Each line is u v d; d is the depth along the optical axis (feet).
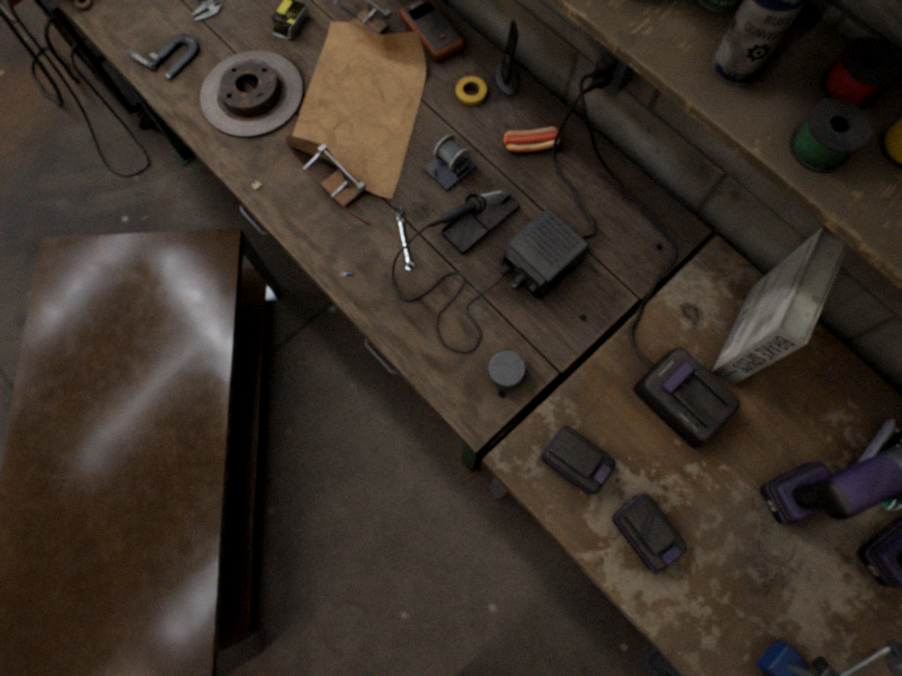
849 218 2.553
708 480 3.913
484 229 4.426
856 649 3.614
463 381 4.115
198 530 5.226
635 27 2.849
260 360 6.617
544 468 3.944
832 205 2.571
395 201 4.511
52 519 5.259
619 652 6.238
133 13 5.049
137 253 5.986
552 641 6.275
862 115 2.509
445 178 4.534
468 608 6.374
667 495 3.888
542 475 3.932
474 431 4.017
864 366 4.120
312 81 4.817
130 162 7.964
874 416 4.021
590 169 4.576
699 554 3.783
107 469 5.381
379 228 4.449
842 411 4.033
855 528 3.817
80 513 5.273
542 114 4.720
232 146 4.661
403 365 4.150
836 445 3.969
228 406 5.540
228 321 5.773
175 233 6.045
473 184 4.547
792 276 3.491
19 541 5.207
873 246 2.515
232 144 4.667
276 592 6.433
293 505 6.691
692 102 2.725
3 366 7.174
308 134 4.674
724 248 4.381
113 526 5.240
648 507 3.678
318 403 7.017
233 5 5.060
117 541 5.203
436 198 4.515
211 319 5.780
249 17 5.021
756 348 3.541
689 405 3.823
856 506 3.045
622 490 3.900
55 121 8.164
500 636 6.293
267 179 4.575
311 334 7.257
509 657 6.235
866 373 4.106
